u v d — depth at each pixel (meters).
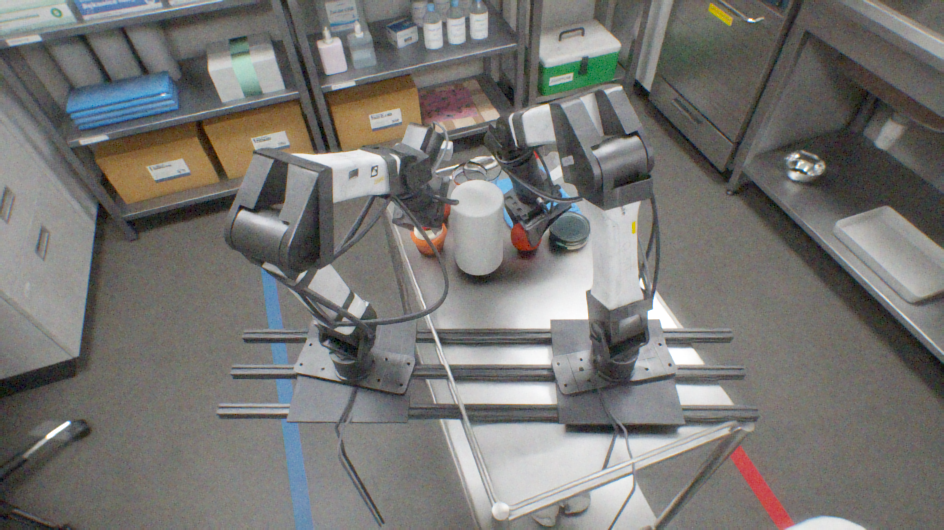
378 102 2.353
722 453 0.951
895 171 2.210
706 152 2.424
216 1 1.802
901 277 1.872
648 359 0.916
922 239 1.936
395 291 2.137
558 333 0.966
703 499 1.608
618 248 0.742
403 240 1.158
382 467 1.700
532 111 0.814
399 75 2.218
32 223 1.837
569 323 0.979
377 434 1.768
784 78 1.963
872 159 2.261
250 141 2.283
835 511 1.575
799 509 1.582
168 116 2.047
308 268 0.634
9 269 1.648
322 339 0.872
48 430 1.819
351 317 0.710
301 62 2.492
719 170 2.489
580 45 2.557
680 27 2.358
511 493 0.821
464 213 0.946
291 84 2.158
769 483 1.630
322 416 0.882
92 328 2.075
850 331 1.951
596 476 0.791
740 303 2.044
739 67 2.103
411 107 2.427
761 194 2.408
